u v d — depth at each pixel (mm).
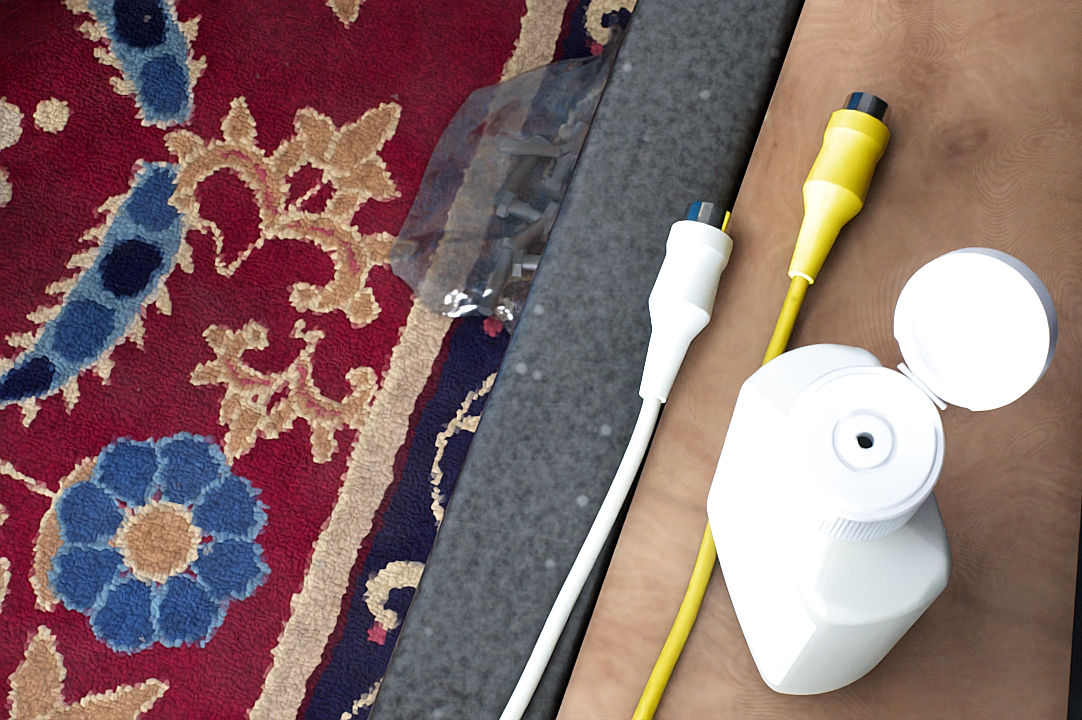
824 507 300
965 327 295
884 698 384
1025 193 415
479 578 391
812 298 408
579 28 923
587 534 394
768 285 409
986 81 422
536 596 390
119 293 885
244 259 890
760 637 365
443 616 389
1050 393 402
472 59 918
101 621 842
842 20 427
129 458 863
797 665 350
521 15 925
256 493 858
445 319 881
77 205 897
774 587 336
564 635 388
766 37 425
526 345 405
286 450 864
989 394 301
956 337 302
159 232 893
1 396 871
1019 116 420
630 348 405
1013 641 387
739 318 407
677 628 385
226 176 901
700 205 404
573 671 386
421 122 909
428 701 384
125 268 888
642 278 409
